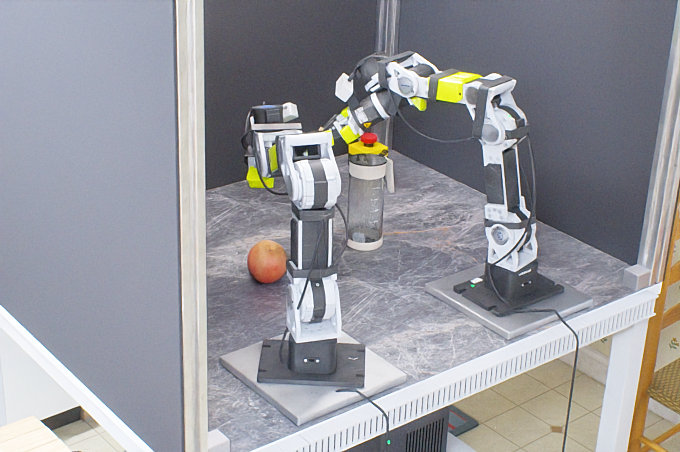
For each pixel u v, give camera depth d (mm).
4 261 2215
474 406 3670
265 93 2804
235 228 2624
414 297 2375
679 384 2981
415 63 2390
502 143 2246
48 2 1813
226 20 2665
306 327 2077
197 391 1796
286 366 2086
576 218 2621
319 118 2933
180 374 1759
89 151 1822
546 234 2653
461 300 2338
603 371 3795
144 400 1876
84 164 1847
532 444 3505
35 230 2063
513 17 2628
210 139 2754
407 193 2825
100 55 1719
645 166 2439
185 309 1720
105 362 1961
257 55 2751
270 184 2207
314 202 1958
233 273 2438
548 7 2542
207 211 2697
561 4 2512
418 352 2191
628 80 2421
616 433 2597
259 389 2041
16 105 2001
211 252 2518
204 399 1805
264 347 2140
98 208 1844
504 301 2312
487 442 3505
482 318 2282
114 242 1828
